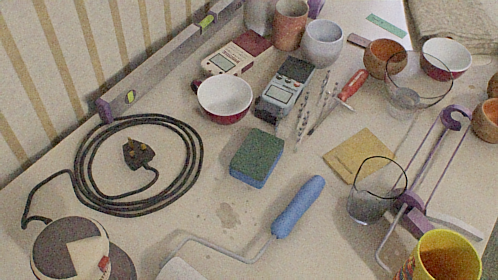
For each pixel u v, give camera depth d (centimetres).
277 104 82.6
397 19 104.2
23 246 66.4
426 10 102.0
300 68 88.5
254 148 75.7
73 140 78.3
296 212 69.0
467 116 81.6
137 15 83.5
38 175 73.8
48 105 76.1
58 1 66.8
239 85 83.2
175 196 72.3
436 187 73.9
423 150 81.7
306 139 81.6
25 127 74.2
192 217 70.9
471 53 97.9
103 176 74.4
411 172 78.6
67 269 49.9
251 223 70.9
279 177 76.4
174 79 88.5
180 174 74.8
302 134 78.9
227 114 76.7
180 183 74.5
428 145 82.5
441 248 61.2
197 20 101.9
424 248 62.0
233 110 83.9
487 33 97.6
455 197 76.1
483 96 90.9
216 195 73.5
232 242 68.8
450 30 97.1
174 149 78.5
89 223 53.4
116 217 70.1
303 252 68.5
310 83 90.1
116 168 75.5
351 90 86.7
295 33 90.0
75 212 70.2
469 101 89.8
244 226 70.5
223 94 85.0
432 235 59.0
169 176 75.2
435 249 61.9
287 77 86.9
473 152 82.1
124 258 62.1
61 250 51.1
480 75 94.5
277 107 82.2
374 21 103.0
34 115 74.5
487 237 72.0
